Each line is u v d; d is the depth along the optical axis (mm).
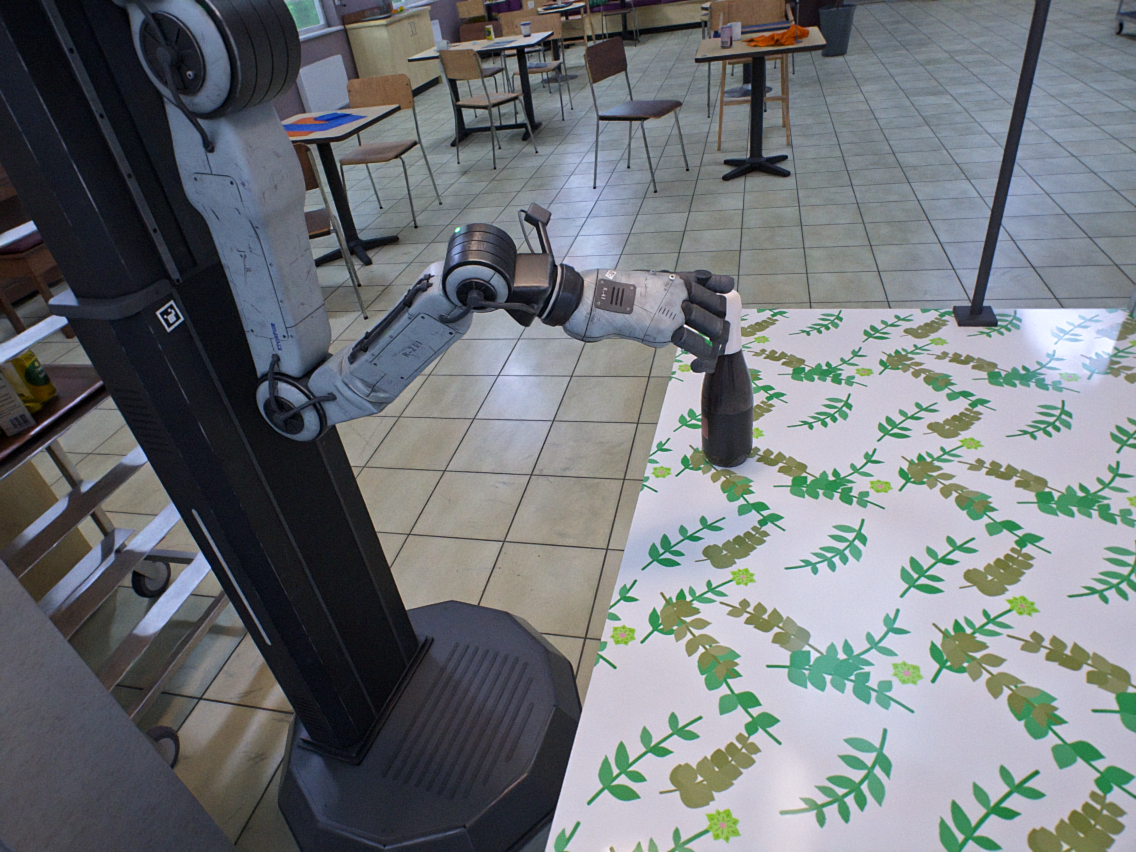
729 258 3440
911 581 788
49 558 1874
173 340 814
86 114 703
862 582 796
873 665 710
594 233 3973
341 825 1147
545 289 696
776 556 845
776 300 3013
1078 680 667
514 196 4760
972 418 1008
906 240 3337
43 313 4124
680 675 730
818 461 976
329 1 7854
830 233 3526
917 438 988
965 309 1237
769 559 843
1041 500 861
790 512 903
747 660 734
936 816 587
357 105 4523
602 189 4625
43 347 3692
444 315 730
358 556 1185
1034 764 611
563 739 1259
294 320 809
